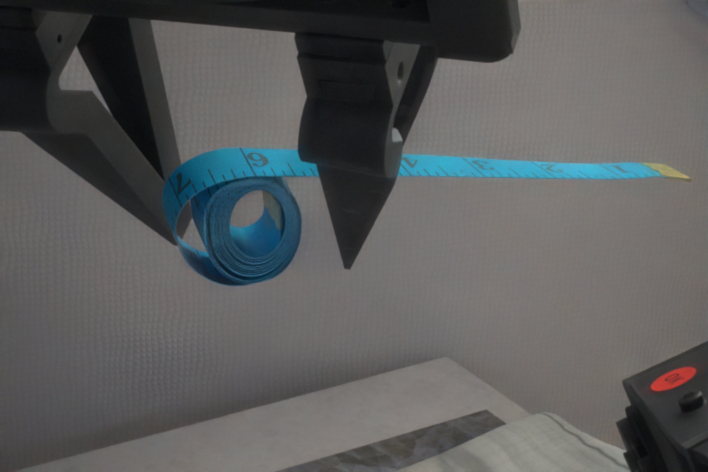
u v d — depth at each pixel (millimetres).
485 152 850
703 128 898
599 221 895
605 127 872
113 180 411
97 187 417
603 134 874
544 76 845
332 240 835
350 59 346
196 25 762
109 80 417
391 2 338
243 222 811
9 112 379
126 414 828
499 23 328
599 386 941
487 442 756
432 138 834
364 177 376
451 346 889
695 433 376
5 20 367
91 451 776
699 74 883
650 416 406
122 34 408
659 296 932
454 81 826
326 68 349
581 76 854
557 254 893
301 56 348
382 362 876
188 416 843
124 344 812
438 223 855
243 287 826
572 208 885
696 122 895
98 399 818
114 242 789
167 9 350
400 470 739
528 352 911
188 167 417
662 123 886
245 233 431
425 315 875
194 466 770
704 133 900
